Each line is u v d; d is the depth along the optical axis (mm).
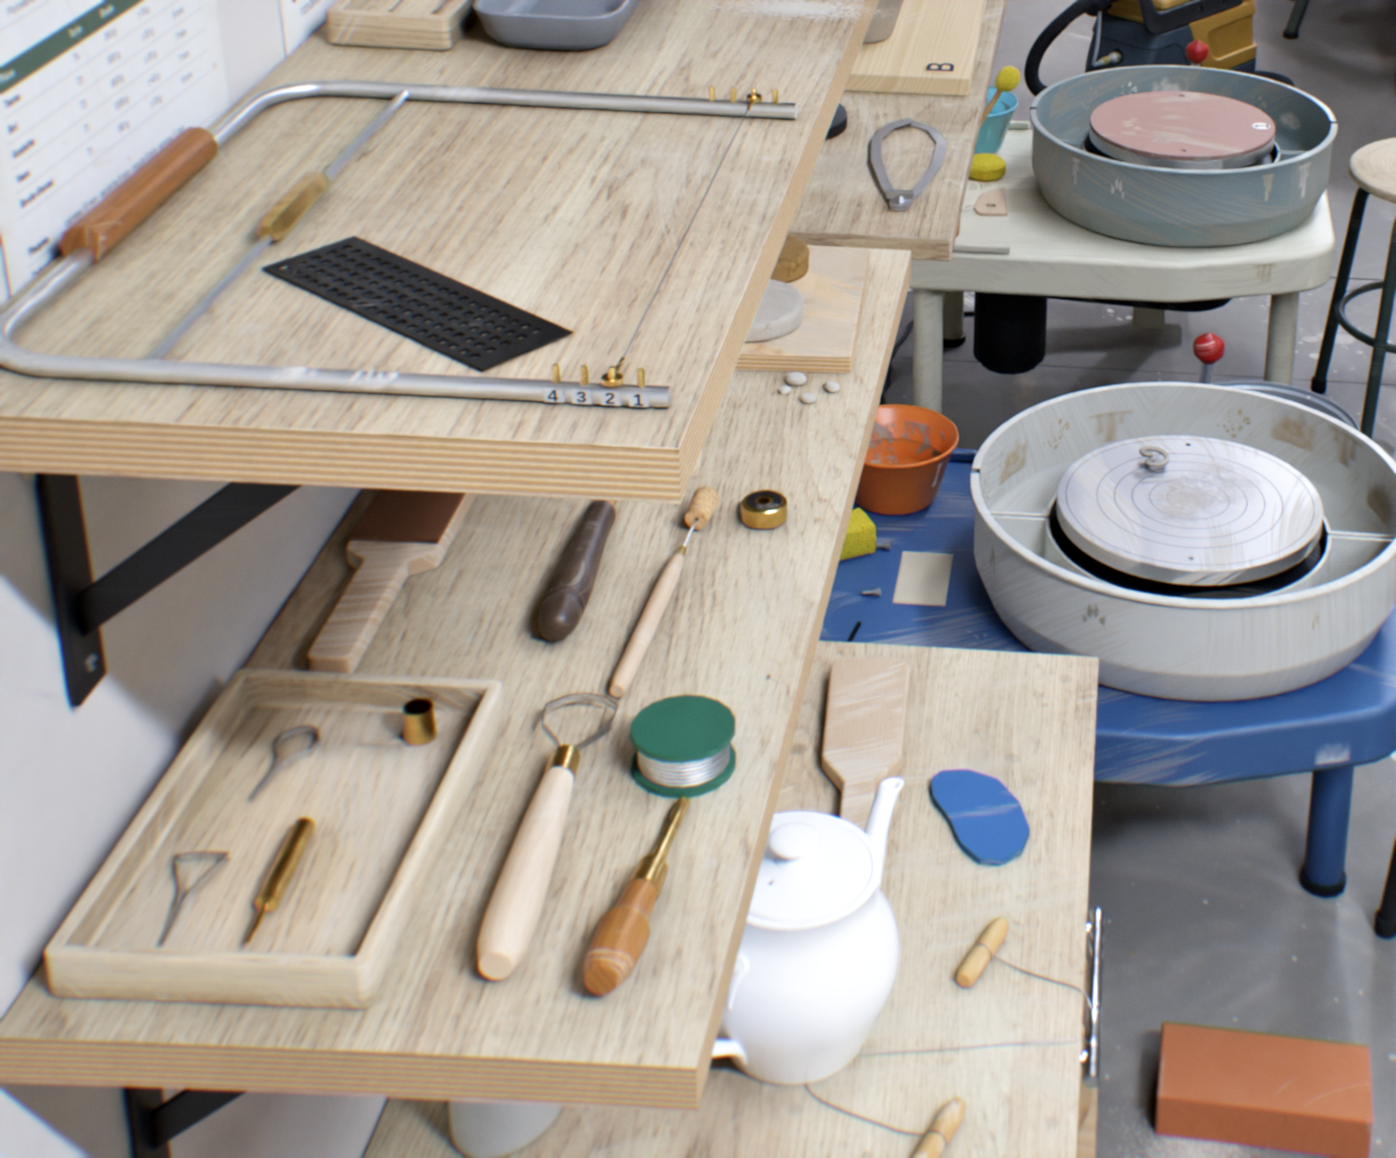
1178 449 2619
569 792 997
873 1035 1432
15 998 901
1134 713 2341
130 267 878
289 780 1010
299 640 1119
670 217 938
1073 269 3419
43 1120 934
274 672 1057
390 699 1056
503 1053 870
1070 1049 1426
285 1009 891
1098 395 2708
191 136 962
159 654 1009
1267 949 2605
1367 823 2819
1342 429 2640
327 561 1186
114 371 787
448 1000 896
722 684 1092
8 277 853
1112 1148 2331
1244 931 2631
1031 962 1496
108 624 957
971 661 1810
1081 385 3892
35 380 791
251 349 816
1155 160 3484
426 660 1105
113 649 963
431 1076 874
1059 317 4143
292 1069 877
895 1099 1385
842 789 1638
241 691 1051
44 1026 883
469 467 765
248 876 951
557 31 1117
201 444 768
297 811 990
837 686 1750
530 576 1177
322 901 938
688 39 1153
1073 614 2339
